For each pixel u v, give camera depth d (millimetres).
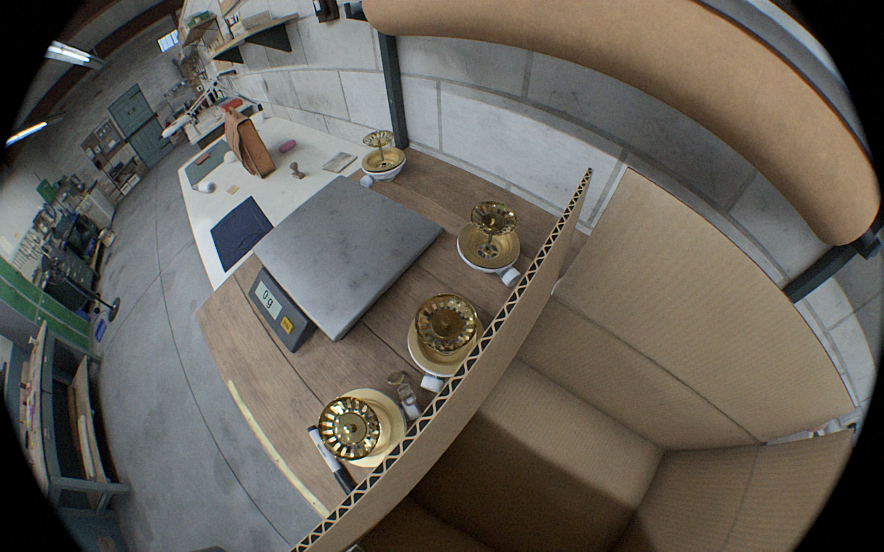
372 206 554
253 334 459
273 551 687
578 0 134
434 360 383
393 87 575
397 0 234
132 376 1128
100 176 2250
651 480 271
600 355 254
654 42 120
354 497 55
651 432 288
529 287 91
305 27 573
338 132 977
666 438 266
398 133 704
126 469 683
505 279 460
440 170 693
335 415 279
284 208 770
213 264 667
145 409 1009
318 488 312
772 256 216
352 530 74
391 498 99
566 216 106
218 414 1090
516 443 347
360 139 916
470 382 85
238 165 988
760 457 97
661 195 115
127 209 2625
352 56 595
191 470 861
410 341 384
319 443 342
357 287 450
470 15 216
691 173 291
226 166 1008
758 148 105
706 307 127
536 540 253
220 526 701
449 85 511
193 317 1435
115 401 970
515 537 260
